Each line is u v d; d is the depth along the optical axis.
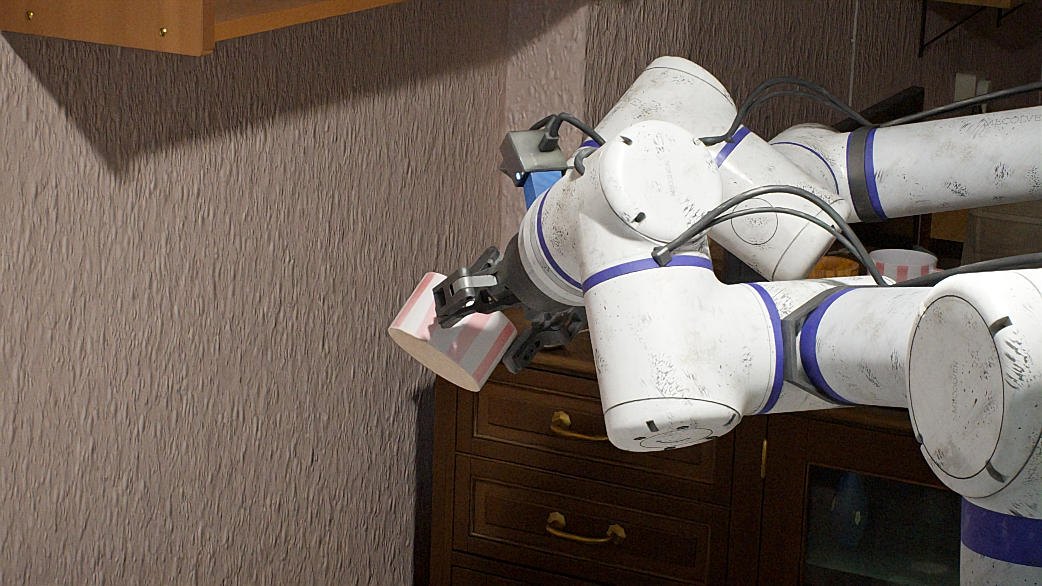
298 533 3.377
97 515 2.970
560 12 3.639
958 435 1.380
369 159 3.394
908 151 2.409
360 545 3.528
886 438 3.096
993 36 5.723
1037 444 1.338
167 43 2.585
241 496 3.239
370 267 3.439
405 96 3.453
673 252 1.916
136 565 3.056
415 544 3.669
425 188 3.539
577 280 2.001
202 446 3.143
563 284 2.015
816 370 1.903
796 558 3.185
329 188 3.315
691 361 1.894
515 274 2.078
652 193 1.915
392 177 3.455
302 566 3.398
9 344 2.778
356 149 3.361
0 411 2.782
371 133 3.388
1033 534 1.369
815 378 1.912
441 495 3.410
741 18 4.436
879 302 1.837
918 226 5.289
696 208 1.927
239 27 2.629
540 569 3.370
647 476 3.259
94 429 2.939
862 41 4.985
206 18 2.565
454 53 3.555
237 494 3.230
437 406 3.384
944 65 5.450
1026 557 1.372
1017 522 1.373
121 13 2.603
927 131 2.413
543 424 3.317
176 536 3.122
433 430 3.666
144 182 2.953
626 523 3.291
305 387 3.337
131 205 2.938
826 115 4.872
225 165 3.095
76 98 2.818
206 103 3.040
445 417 3.382
